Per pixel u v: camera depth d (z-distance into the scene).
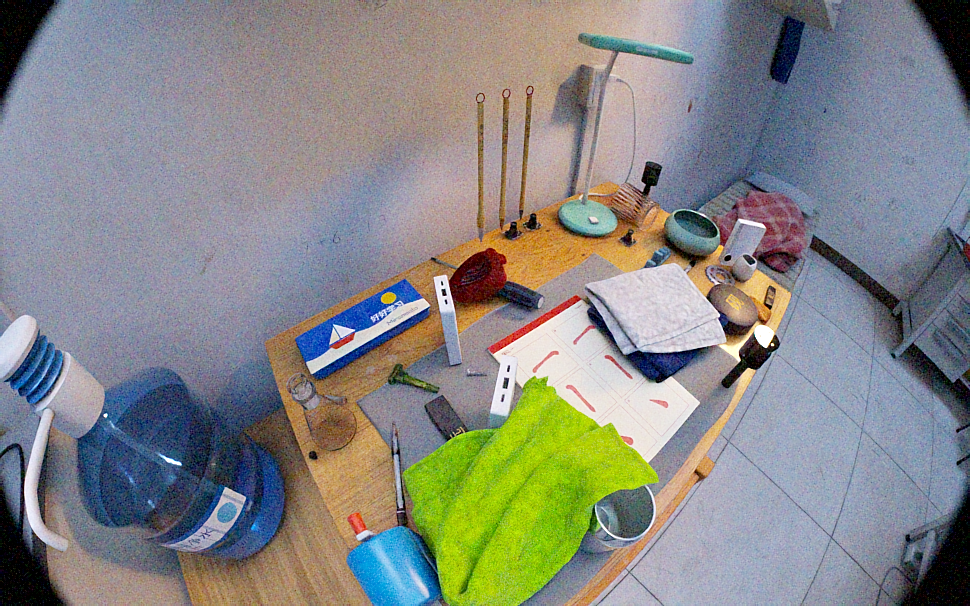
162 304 0.365
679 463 0.364
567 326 0.516
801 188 1.775
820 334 1.322
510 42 0.478
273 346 0.492
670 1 0.612
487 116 0.548
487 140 0.581
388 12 0.346
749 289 0.586
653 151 0.987
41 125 0.148
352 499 0.343
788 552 0.691
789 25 1.109
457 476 0.320
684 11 0.663
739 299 0.523
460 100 0.498
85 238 0.246
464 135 0.545
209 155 0.318
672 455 0.373
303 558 0.414
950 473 0.614
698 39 0.775
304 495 0.489
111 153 0.230
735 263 0.597
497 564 0.225
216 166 0.331
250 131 0.336
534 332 0.509
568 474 0.278
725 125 1.300
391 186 0.519
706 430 0.390
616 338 0.453
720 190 1.837
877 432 0.901
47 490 0.189
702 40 0.791
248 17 0.253
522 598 0.228
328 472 0.363
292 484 0.500
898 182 1.146
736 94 1.195
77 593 0.142
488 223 0.715
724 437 1.021
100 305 0.294
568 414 0.352
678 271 0.544
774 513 0.796
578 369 0.462
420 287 0.585
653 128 0.906
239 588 0.358
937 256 0.998
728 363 0.464
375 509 0.337
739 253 0.609
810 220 1.528
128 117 0.225
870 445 0.871
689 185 1.389
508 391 0.326
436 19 0.388
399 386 0.449
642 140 0.906
